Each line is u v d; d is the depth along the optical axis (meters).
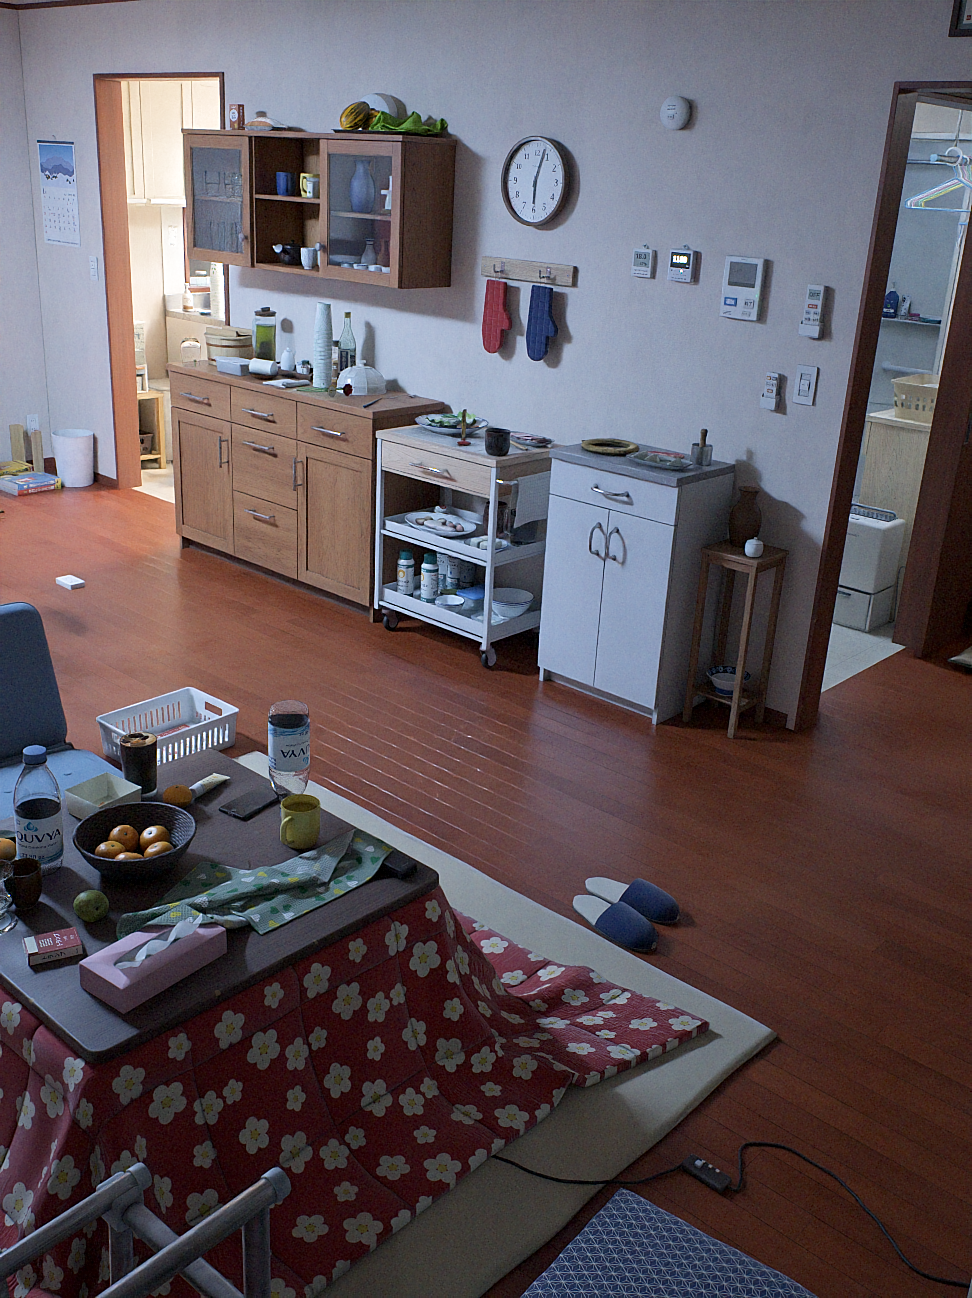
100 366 6.608
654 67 3.979
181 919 2.223
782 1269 2.113
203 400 5.311
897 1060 2.638
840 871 3.357
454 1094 2.429
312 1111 2.250
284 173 5.001
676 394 4.215
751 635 4.240
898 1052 2.662
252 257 5.126
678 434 4.247
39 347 6.934
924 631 4.882
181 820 2.542
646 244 4.151
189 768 2.891
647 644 4.116
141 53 5.741
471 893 3.141
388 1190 2.196
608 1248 2.069
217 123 6.981
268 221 5.123
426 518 4.807
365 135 4.511
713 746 4.061
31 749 2.363
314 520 5.067
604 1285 1.987
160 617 4.928
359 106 4.578
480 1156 2.273
